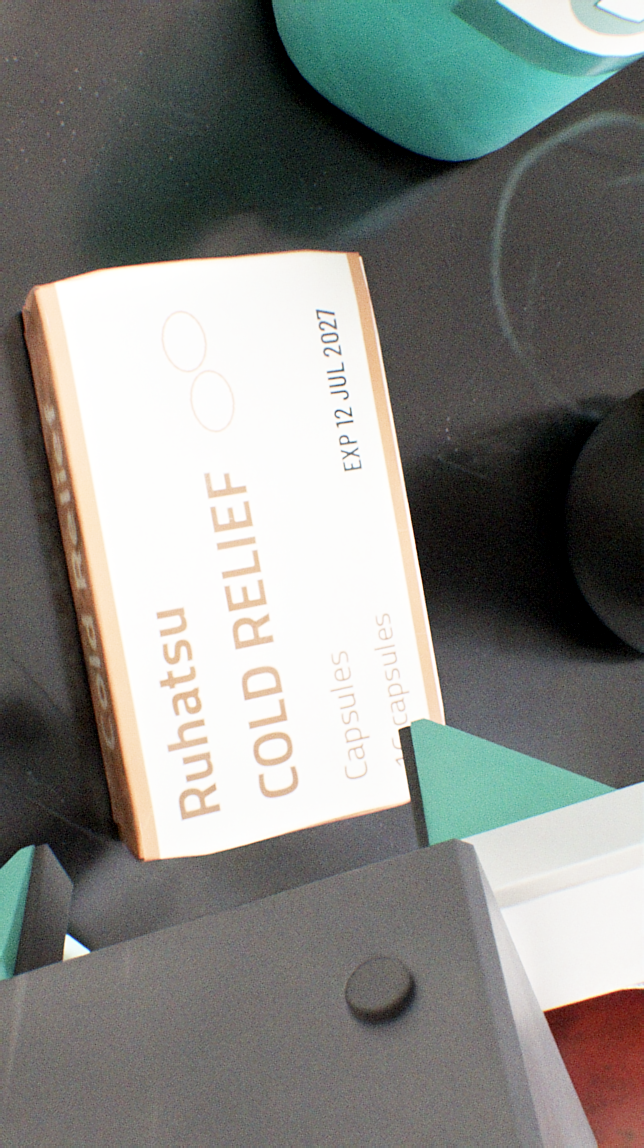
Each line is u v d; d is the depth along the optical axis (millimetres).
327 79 259
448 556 280
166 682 236
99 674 240
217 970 128
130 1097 119
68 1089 123
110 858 254
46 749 250
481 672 282
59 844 251
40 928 179
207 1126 114
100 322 234
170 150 260
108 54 256
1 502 248
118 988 131
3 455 248
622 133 296
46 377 236
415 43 235
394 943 123
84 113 255
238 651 241
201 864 260
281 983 124
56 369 231
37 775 249
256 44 267
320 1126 110
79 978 134
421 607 254
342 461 249
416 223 278
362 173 274
